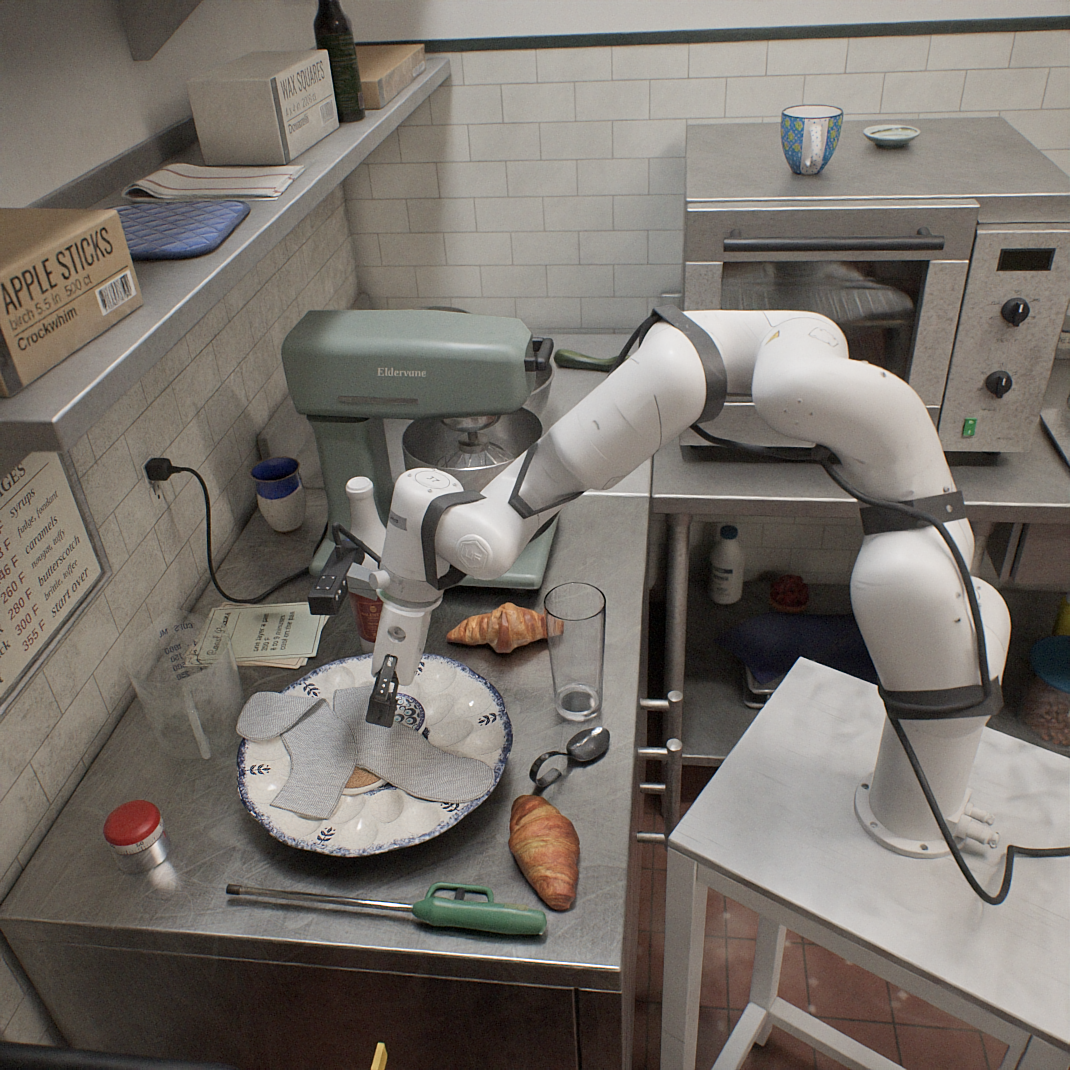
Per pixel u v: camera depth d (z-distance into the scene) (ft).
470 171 7.076
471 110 6.842
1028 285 5.108
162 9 4.281
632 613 4.850
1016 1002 3.097
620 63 6.559
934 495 2.892
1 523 3.622
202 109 4.384
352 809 3.863
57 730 4.015
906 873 3.498
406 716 4.153
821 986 6.338
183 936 3.528
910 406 2.798
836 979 6.372
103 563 4.258
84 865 3.781
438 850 3.755
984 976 3.172
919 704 2.929
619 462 3.093
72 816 3.981
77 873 3.752
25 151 3.718
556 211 7.161
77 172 4.043
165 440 4.805
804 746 4.008
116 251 2.965
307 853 3.774
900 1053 5.967
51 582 3.926
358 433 4.899
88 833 3.906
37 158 3.789
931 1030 6.071
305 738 4.126
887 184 5.214
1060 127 6.452
